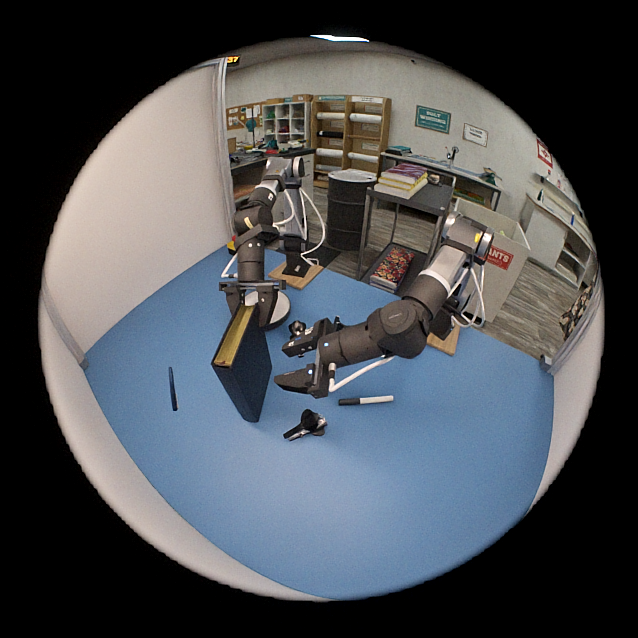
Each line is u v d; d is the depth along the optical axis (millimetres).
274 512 398
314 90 3102
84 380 518
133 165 548
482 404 567
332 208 2270
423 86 2274
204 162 800
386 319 335
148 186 648
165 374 613
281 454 491
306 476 458
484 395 586
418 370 651
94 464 209
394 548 336
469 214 1801
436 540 334
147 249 763
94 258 572
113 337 693
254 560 311
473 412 553
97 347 654
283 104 3256
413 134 2970
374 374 642
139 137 497
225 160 851
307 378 359
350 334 361
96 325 658
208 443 493
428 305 329
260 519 384
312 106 3086
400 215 3302
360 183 2001
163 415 527
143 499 281
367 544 349
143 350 665
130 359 637
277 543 348
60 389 262
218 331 734
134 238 694
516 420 519
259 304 495
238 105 3865
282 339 720
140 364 628
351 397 595
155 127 526
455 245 362
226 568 231
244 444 501
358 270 1728
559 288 2328
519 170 2357
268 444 505
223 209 1008
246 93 3578
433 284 335
